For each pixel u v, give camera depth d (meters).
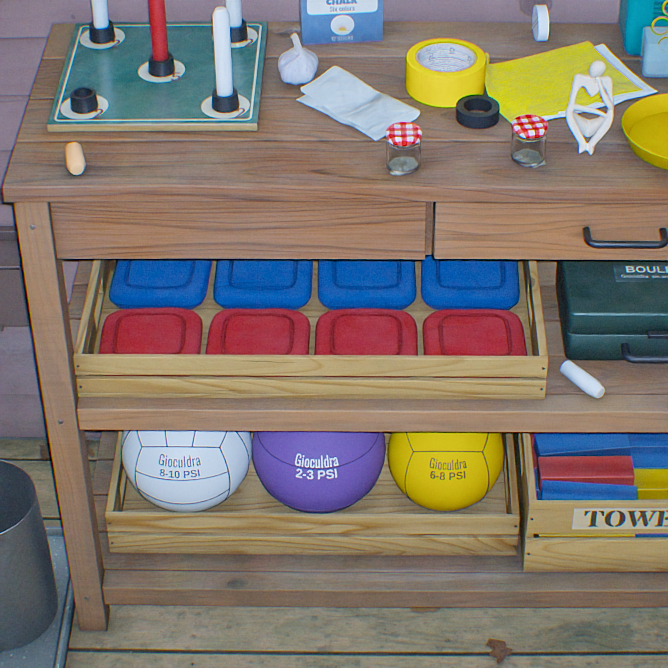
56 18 2.592
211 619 2.786
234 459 2.730
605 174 2.225
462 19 2.583
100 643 2.746
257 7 2.579
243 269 2.661
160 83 2.387
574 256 2.292
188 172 2.235
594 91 2.227
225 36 2.260
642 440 2.856
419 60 2.384
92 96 2.321
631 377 2.515
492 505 2.828
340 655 2.726
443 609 2.799
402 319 2.562
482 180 2.215
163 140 2.298
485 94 2.379
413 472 2.722
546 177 2.220
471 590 2.695
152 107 2.338
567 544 2.684
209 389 2.477
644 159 2.245
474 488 2.727
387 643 2.744
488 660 2.714
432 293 2.616
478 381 2.460
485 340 2.523
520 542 2.774
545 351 2.445
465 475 2.709
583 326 2.502
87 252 2.304
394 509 2.823
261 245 2.292
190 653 2.734
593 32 2.514
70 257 2.309
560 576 2.715
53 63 2.458
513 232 2.269
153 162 2.255
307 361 2.442
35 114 2.351
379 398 2.482
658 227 2.260
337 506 2.740
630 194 2.206
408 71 2.362
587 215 2.250
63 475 2.548
